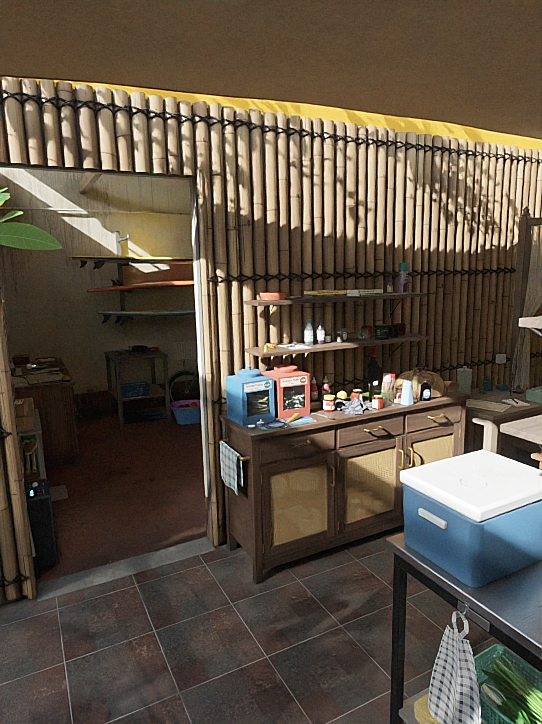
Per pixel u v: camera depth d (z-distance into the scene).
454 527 1.345
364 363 3.384
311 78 2.076
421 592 2.577
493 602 1.270
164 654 2.196
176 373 6.388
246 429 2.595
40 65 1.949
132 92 2.460
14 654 2.217
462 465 1.551
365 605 2.487
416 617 2.393
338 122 2.995
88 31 1.670
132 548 3.057
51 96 2.278
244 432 2.563
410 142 3.264
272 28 1.629
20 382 4.215
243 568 2.823
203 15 1.557
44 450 4.343
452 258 3.582
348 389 3.328
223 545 3.067
